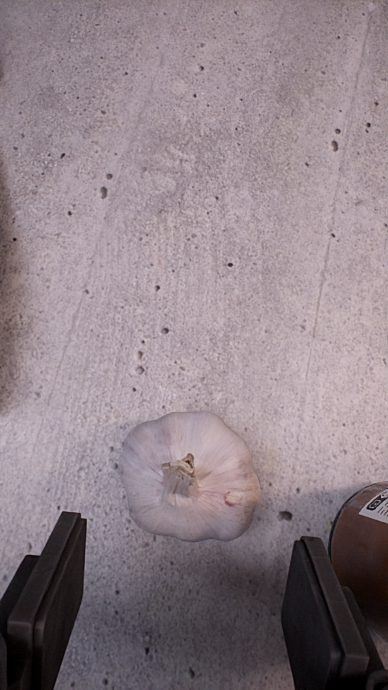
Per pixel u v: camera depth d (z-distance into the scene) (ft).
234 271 0.777
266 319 0.758
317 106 0.875
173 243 0.783
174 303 0.756
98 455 0.687
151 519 0.553
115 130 0.834
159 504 0.536
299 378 0.736
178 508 0.530
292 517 0.681
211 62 0.886
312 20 0.929
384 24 0.938
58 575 0.342
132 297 0.754
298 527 0.678
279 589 0.655
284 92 0.878
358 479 0.701
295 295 0.772
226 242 0.790
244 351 0.742
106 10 0.903
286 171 0.833
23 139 0.817
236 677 0.623
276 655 0.633
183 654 0.627
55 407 0.701
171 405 0.712
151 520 0.554
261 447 0.704
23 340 0.725
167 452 0.561
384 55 0.917
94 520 0.663
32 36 0.877
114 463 0.685
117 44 0.884
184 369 0.728
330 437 0.715
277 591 0.654
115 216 0.790
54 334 0.730
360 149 0.855
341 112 0.874
